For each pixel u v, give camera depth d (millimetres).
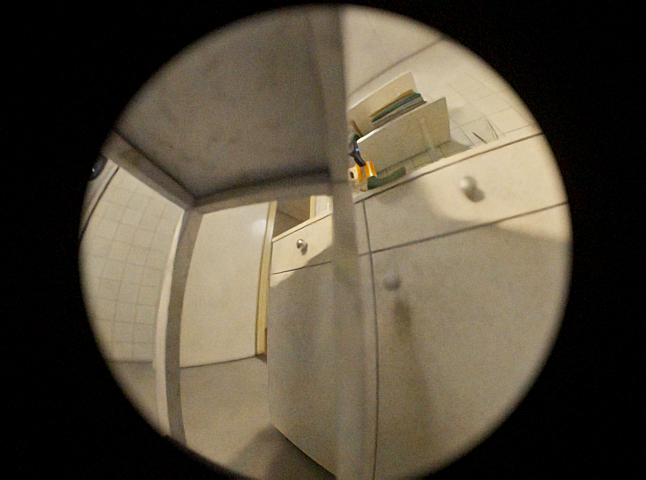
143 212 835
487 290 171
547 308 104
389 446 176
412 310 243
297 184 265
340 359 165
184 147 179
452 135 530
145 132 132
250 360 1121
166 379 174
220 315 1090
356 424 133
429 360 199
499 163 177
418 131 527
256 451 297
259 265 1521
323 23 60
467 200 215
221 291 1148
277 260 591
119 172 669
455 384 160
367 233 350
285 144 209
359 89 1165
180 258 260
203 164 221
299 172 269
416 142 582
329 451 240
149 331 727
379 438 194
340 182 251
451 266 217
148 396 371
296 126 182
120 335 559
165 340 198
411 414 182
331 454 234
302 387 355
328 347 339
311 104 153
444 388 168
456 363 171
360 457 113
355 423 134
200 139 175
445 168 250
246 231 1468
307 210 3457
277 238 627
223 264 1212
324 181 259
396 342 245
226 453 260
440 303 215
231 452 269
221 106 138
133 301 691
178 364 209
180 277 256
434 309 219
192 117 140
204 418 387
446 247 229
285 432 345
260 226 1624
